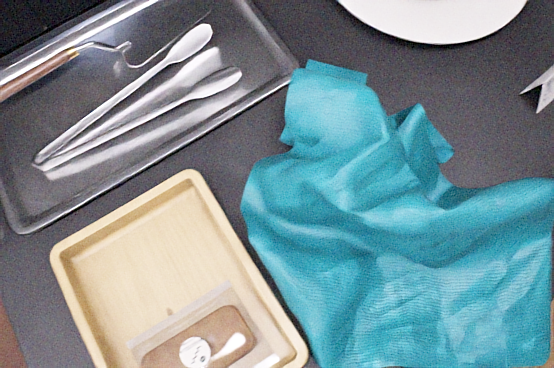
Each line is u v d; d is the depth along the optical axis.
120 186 0.426
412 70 0.477
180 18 0.520
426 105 0.456
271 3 0.532
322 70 0.475
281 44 0.488
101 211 0.414
